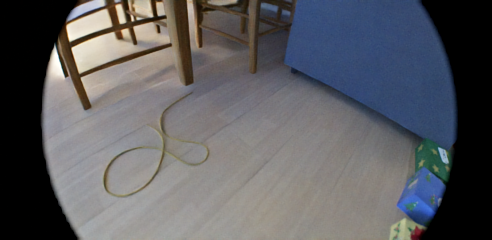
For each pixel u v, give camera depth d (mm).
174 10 557
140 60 908
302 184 502
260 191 478
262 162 542
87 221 367
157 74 825
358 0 561
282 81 875
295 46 819
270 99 765
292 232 410
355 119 724
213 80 828
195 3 877
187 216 415
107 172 466
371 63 633
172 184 468
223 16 1563
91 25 1289
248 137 606
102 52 953
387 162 579
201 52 1018
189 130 604
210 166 517
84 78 764
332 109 755
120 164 489
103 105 650
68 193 403
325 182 512
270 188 486
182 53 673
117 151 518
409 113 613
